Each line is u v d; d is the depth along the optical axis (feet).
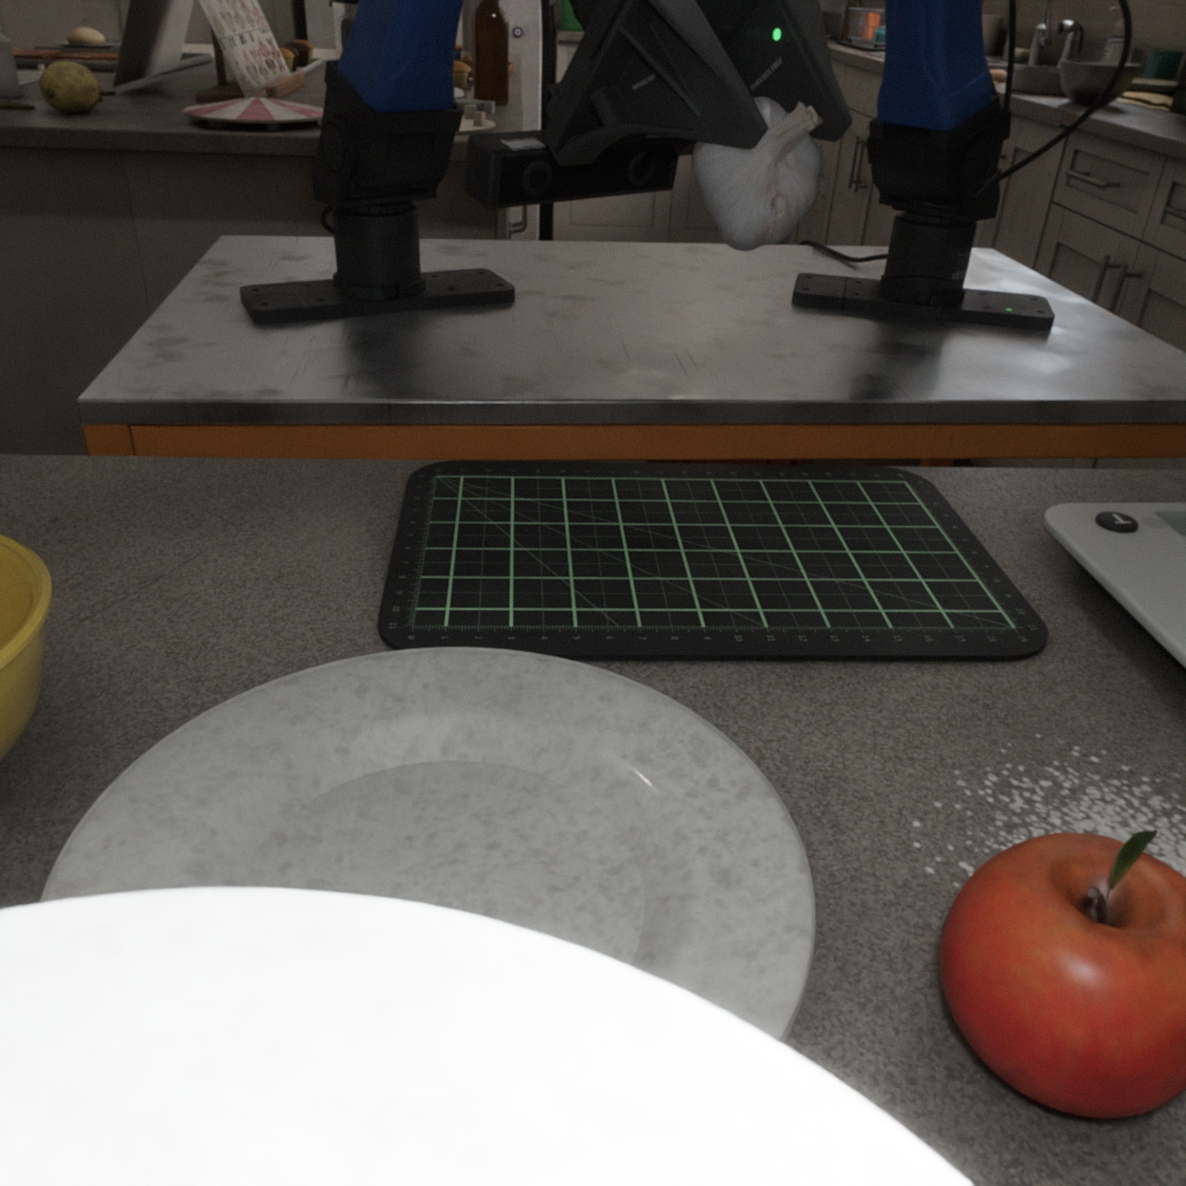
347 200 2.402
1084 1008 0.701
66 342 5.581
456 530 1.564
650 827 1.004
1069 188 7.552
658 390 2.148
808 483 1.758
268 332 2.379
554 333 2.455
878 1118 0.189
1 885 0.955
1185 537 1.527
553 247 3.205
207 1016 0.202
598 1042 0.200
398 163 2.335
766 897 0.903
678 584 1.451
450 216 5.353
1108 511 1.574
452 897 0.942
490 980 0.212
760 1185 0.178
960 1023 0.791
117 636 1.308
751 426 2.157
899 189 2.570
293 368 2.178
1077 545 1.493
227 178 5.202
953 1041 0.853
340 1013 0.204
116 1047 0.196
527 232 14.723
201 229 5.321
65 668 1.246
